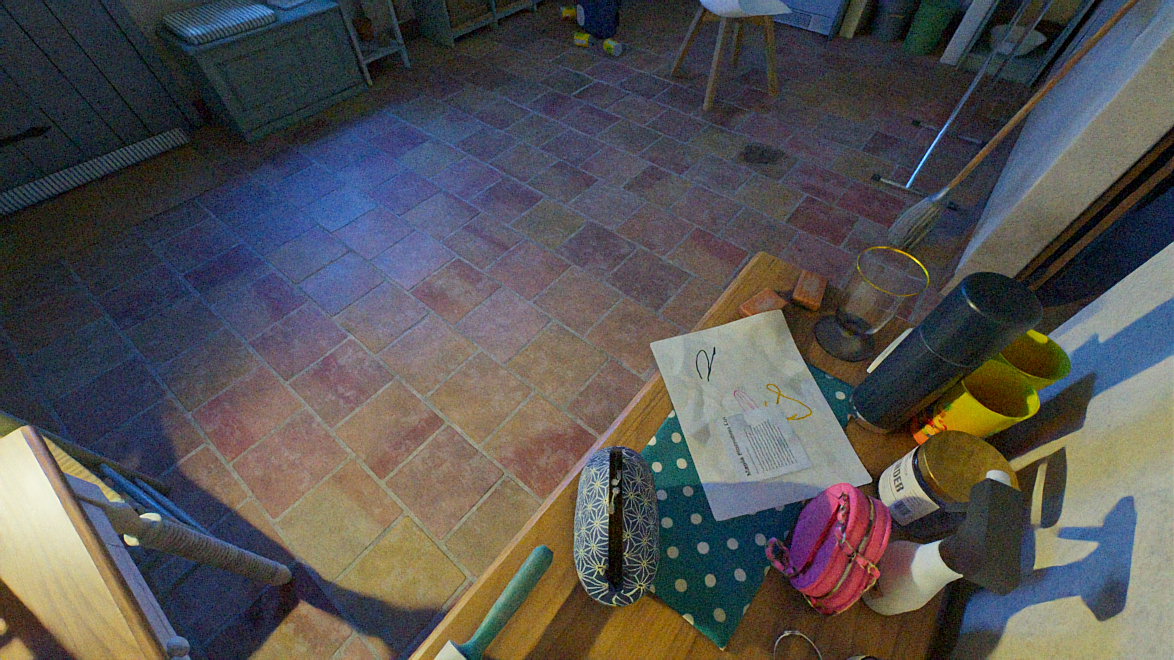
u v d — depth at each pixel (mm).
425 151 2400
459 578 1216
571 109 2645
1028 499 534
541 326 1715
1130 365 512
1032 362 606
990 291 464
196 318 1746
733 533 563
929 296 1794
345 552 1256
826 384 687
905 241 1935
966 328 469
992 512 383
